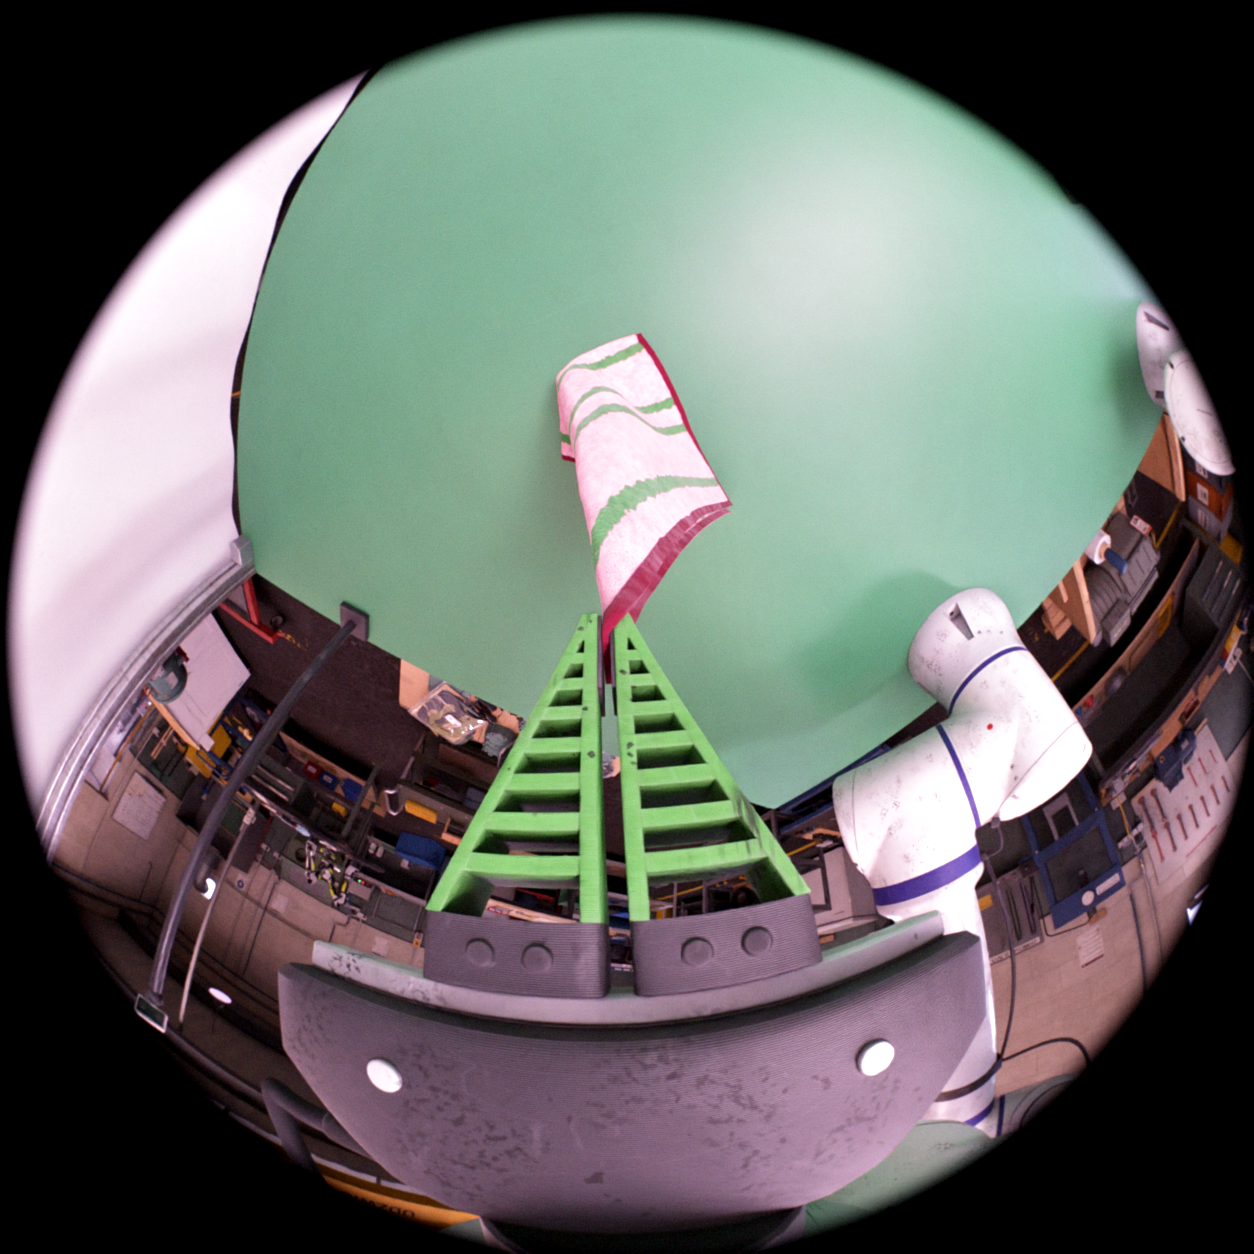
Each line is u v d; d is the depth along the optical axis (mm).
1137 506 656
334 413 323
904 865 311
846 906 2561
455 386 316
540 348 292
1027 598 388
